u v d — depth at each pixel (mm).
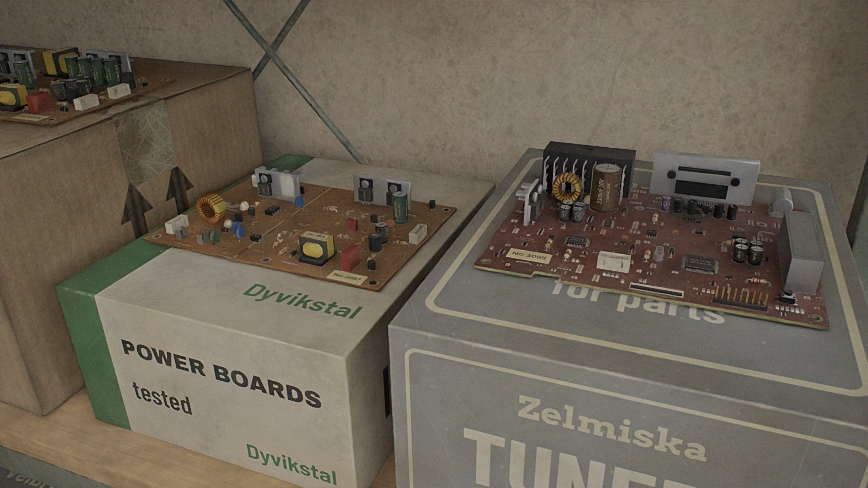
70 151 427
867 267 460
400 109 601
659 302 317
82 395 463
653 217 386
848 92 466
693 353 282
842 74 463
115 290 390
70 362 454
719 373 270
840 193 495
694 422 267
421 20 559
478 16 539
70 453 415
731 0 469
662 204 398
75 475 425
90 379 424
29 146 404
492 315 309
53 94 493
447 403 310
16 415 446
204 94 529
